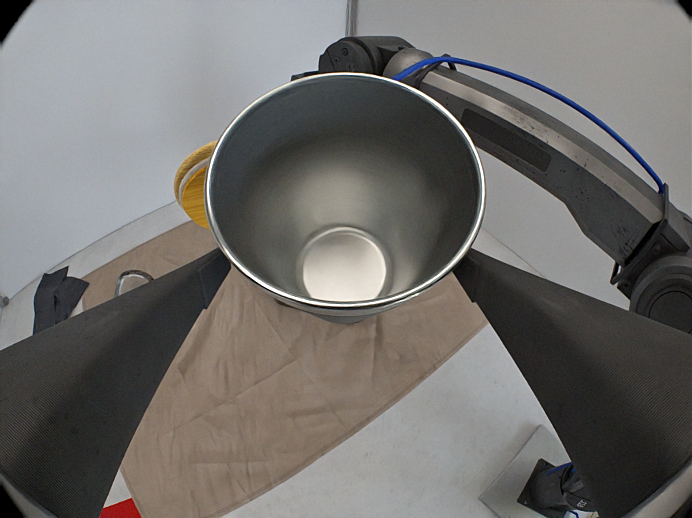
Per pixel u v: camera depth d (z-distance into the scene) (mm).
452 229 101
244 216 109
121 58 420
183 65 534
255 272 77
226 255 76
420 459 376
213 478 333
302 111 109
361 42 190
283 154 122
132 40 409
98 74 404
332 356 485
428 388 454
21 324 428
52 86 332
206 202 80
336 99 108
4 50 165
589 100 373
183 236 654
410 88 96
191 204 150
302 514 315
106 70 412
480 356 492
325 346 496
